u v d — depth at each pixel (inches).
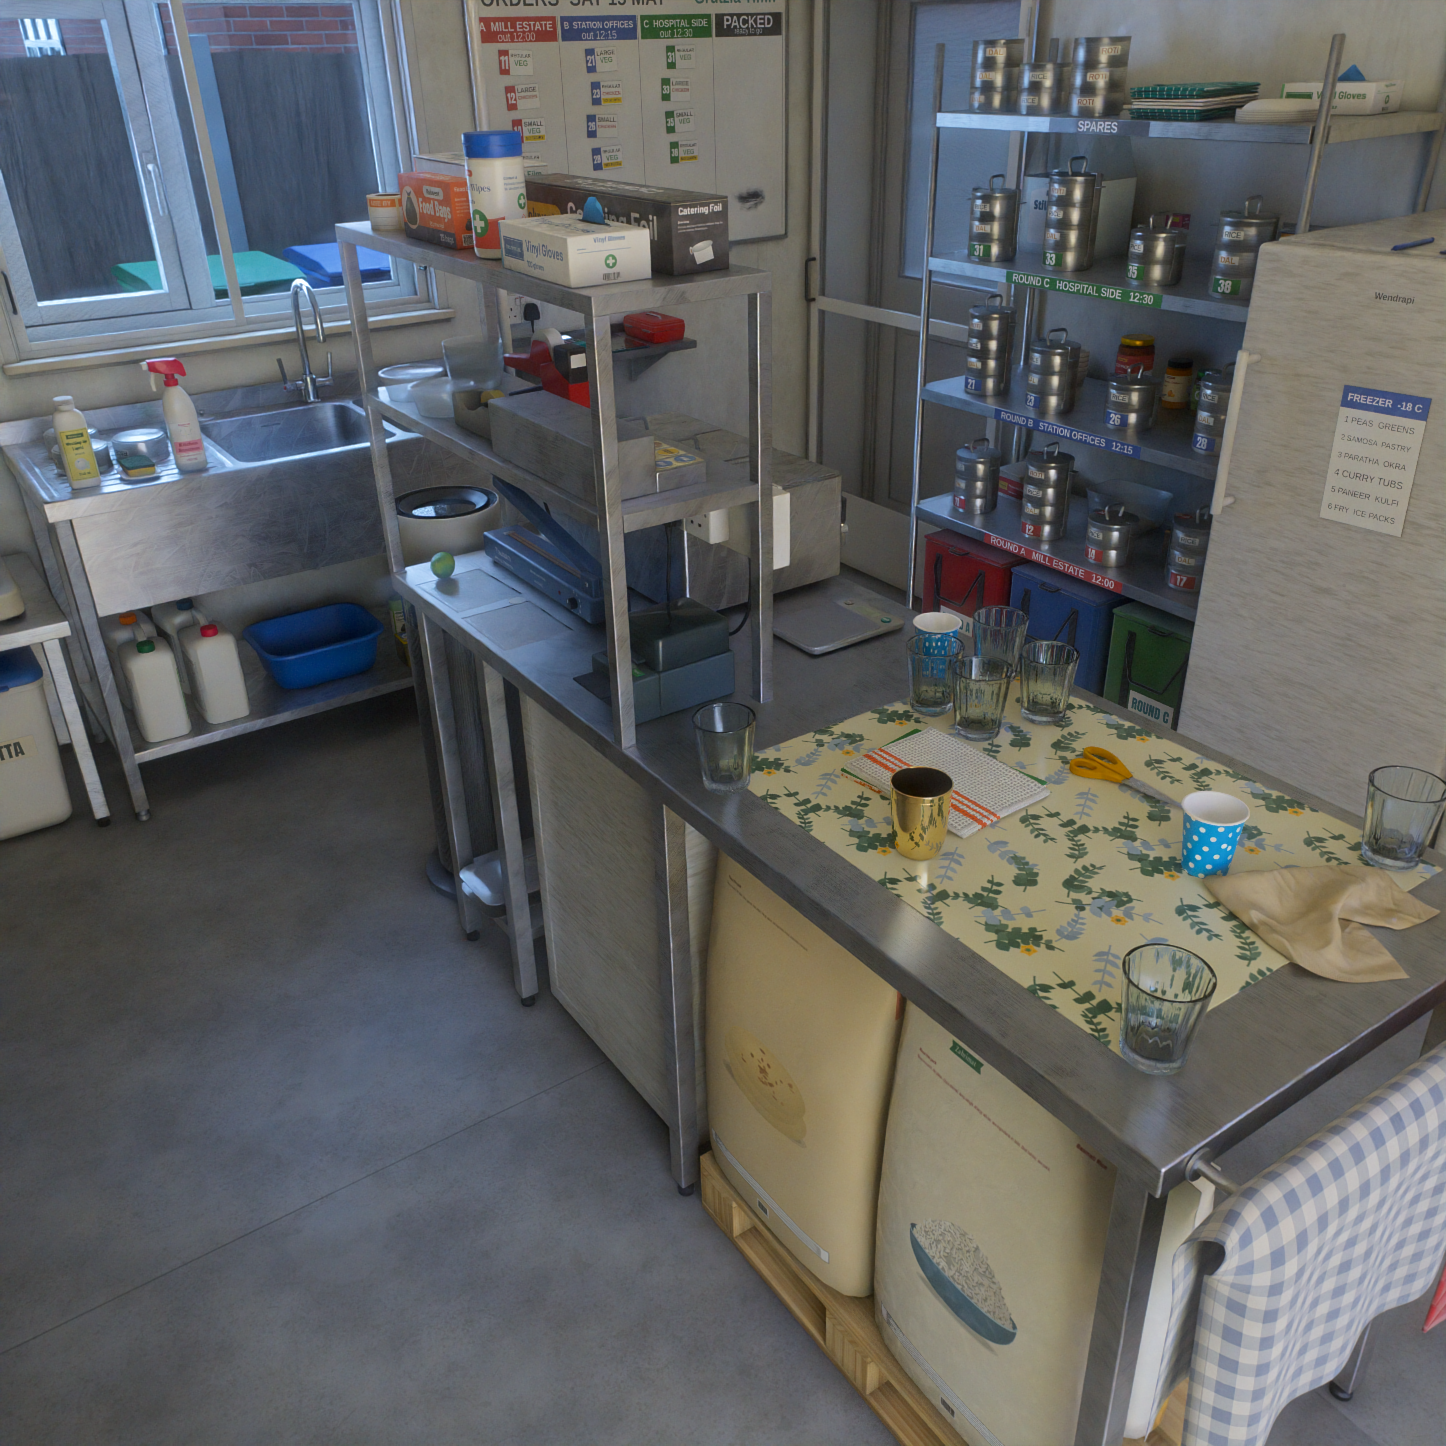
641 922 88.73
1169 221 122.33
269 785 143.32
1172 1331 49.06
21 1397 79.45
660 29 161.48
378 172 155.95
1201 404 121.24
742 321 185.04
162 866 129.67
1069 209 128.22
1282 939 57.42
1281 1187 46.24
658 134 166.53
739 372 188.07
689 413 185.83
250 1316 83.79
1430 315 92.36
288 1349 81.62
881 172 167.92
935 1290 67.32
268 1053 105.29
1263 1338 47.21
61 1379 80.39
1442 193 114.34
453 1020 108.21
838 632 87.73
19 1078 103.63
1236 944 58.12
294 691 146.24
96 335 140.44
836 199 181.39
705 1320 82.58
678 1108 86.84
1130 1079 50.90
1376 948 57.69
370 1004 110.28
